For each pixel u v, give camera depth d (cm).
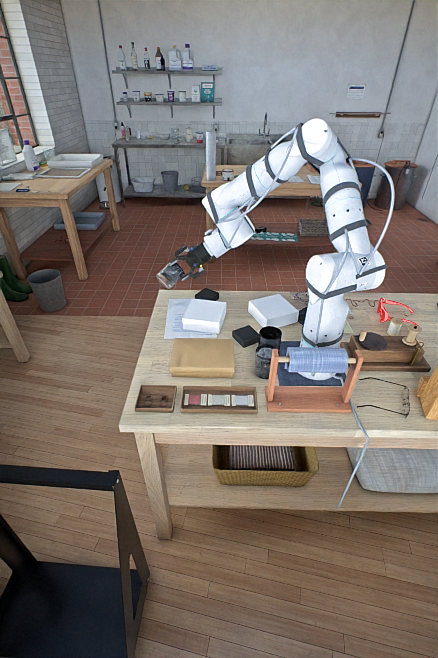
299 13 444.2
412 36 455.5
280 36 458.2
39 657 120.5
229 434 109.8
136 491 173.3
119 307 309.2
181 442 112.8
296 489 154.0
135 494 172.1
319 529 159.3
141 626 131.0
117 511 97.9
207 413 105.4
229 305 154.6
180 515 164.0
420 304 156.0
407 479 147.9
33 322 290.2
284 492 152.9
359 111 507.0
